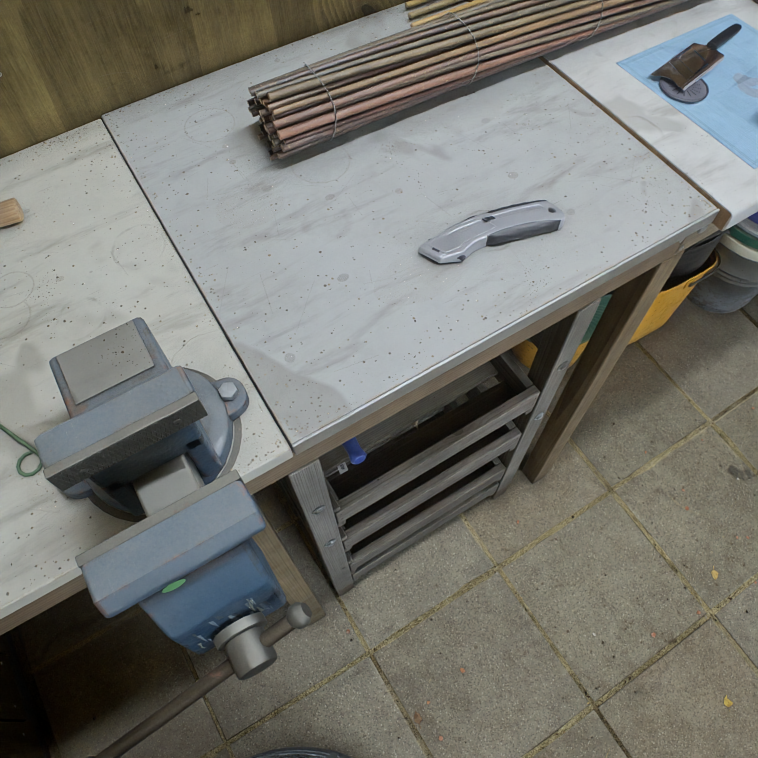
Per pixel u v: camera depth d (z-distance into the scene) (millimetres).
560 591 1439
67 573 552
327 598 1437
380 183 774
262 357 653
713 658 1361
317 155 799
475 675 1354
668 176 778
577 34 856
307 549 1492
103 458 433
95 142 824
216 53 872
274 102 731
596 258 714
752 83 861
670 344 1764
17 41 719
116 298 697
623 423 1646
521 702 1326
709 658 1362
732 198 752
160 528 398
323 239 730
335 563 1167
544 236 730
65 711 1320
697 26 930
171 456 506
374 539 1324
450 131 820
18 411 629
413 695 1336
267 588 457
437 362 648
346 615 1419
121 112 847
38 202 772
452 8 936
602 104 838
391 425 1061
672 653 1369
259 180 779
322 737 1297
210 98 858
